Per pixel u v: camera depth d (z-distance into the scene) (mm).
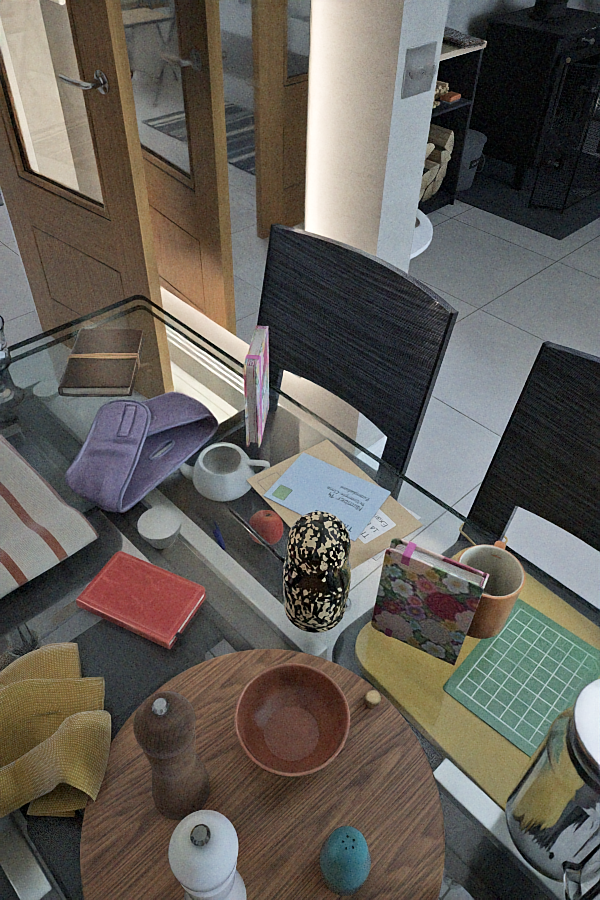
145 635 854
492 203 3571
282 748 721
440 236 3305
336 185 1532
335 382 1471
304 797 694
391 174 1431
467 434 2275
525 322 2771
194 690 774
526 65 3322
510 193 3664
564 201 3450
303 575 795
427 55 1313
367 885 640
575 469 1164
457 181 3477
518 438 1199
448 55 2919
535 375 1133
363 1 1268
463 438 2260
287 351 1518
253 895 632
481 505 1297
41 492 1028
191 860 493
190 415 1108
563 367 1105
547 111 3373
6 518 993
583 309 2849
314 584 798
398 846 664
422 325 1239
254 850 659
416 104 1372
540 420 1164
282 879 642
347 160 1474
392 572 784
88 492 1000
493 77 3468
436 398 2411
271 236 1404
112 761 716
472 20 3468
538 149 3504
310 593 807
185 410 1111
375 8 1256
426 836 670
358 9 1283
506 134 3557
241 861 652
